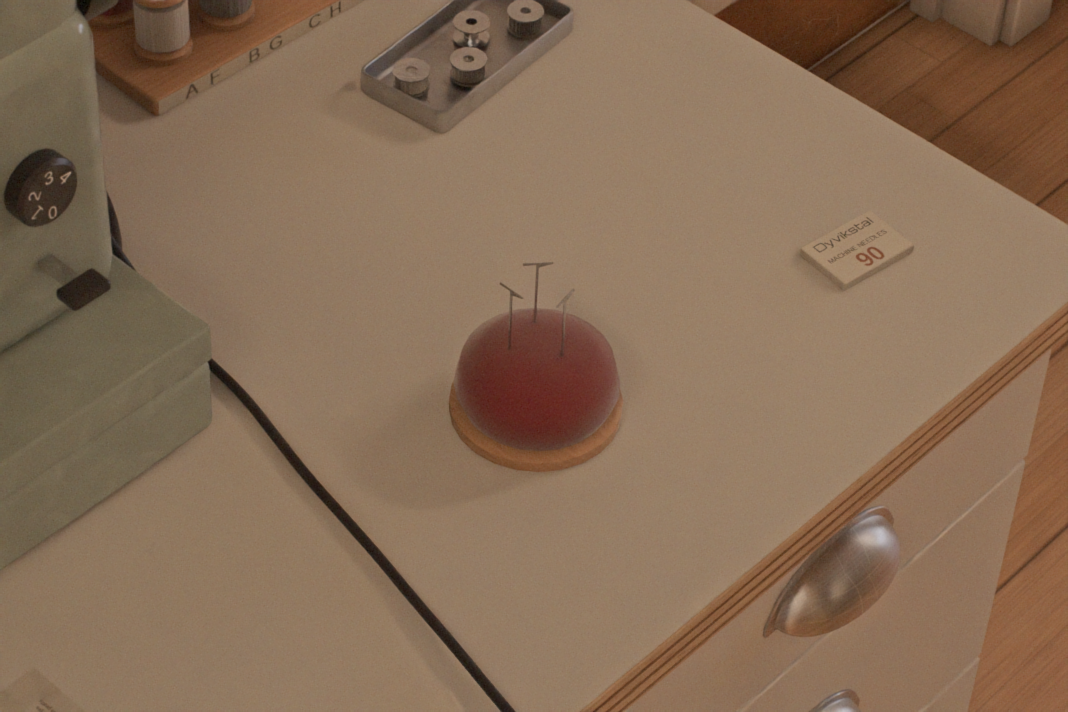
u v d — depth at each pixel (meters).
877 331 1.422
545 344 1.341
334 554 1.304
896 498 1.458
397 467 1.344
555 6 1.580
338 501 1.327
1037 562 2.318
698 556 1.311
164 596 1.282
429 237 1.459
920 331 1.423
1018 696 2.218
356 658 1.261
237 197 1.475
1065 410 2.444
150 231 1.454
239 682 1.249
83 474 1.284
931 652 1.630
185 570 1.294
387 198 1.479
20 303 1.259
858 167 1.511
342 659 1.260
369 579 1.294
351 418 1.366
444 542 1.312
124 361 1.282
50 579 1.286
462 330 1.411
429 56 1.560
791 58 2.703
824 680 1.518
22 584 1.284
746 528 1.325
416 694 1.248
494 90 1.537
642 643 1.273
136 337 1.293
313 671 1.255
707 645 1.368
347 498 1.329
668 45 1.578
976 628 1.670
